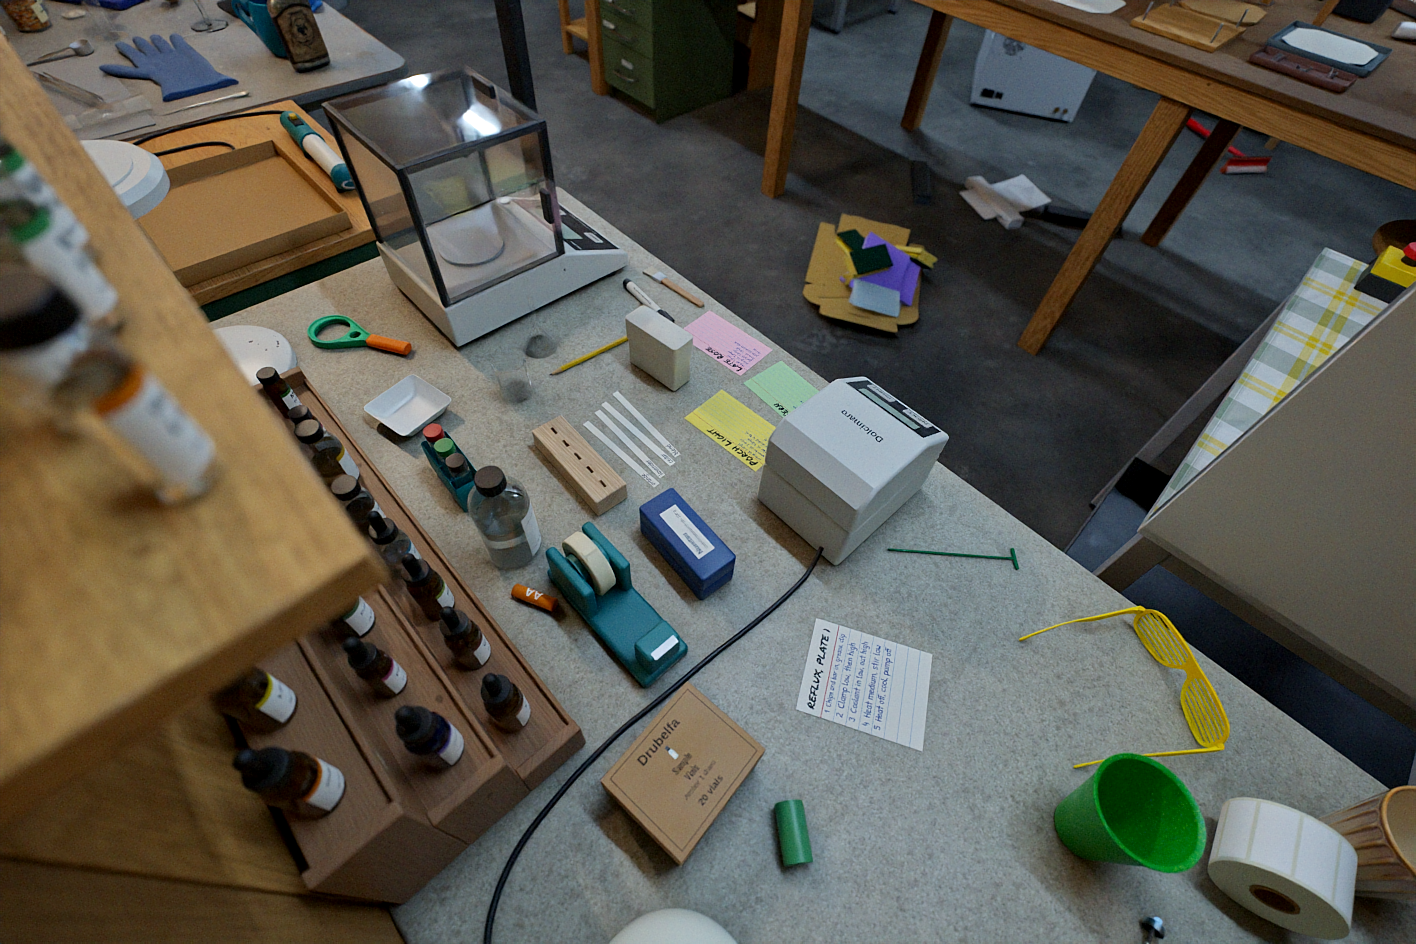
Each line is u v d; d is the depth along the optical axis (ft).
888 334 7.027
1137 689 2.188
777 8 9.772
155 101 4.348
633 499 2.538
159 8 5.274
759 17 9.683
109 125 4.109
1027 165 9.531
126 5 5.209
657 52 8.864
